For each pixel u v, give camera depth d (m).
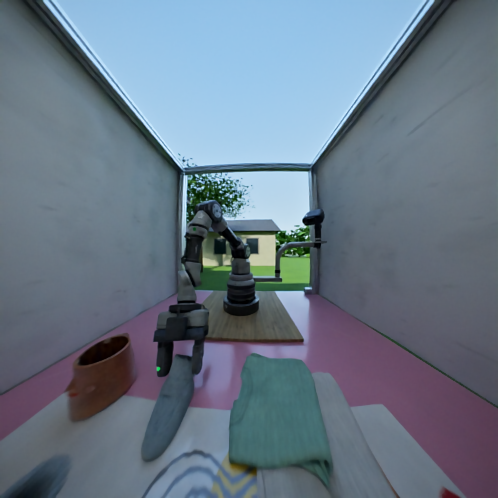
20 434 0.150
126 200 0.415
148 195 0.524
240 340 0.340
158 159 0.567
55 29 0.241
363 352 0.278
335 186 0.557
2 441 0.149
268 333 0.362
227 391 0.205
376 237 0.371
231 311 0.475
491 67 0.187
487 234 0.175
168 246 0.684
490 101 0.182
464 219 0.191
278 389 0.191
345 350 0.291
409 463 0.126
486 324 0.177
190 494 0.107
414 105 0.248
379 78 0.288
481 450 0.142
